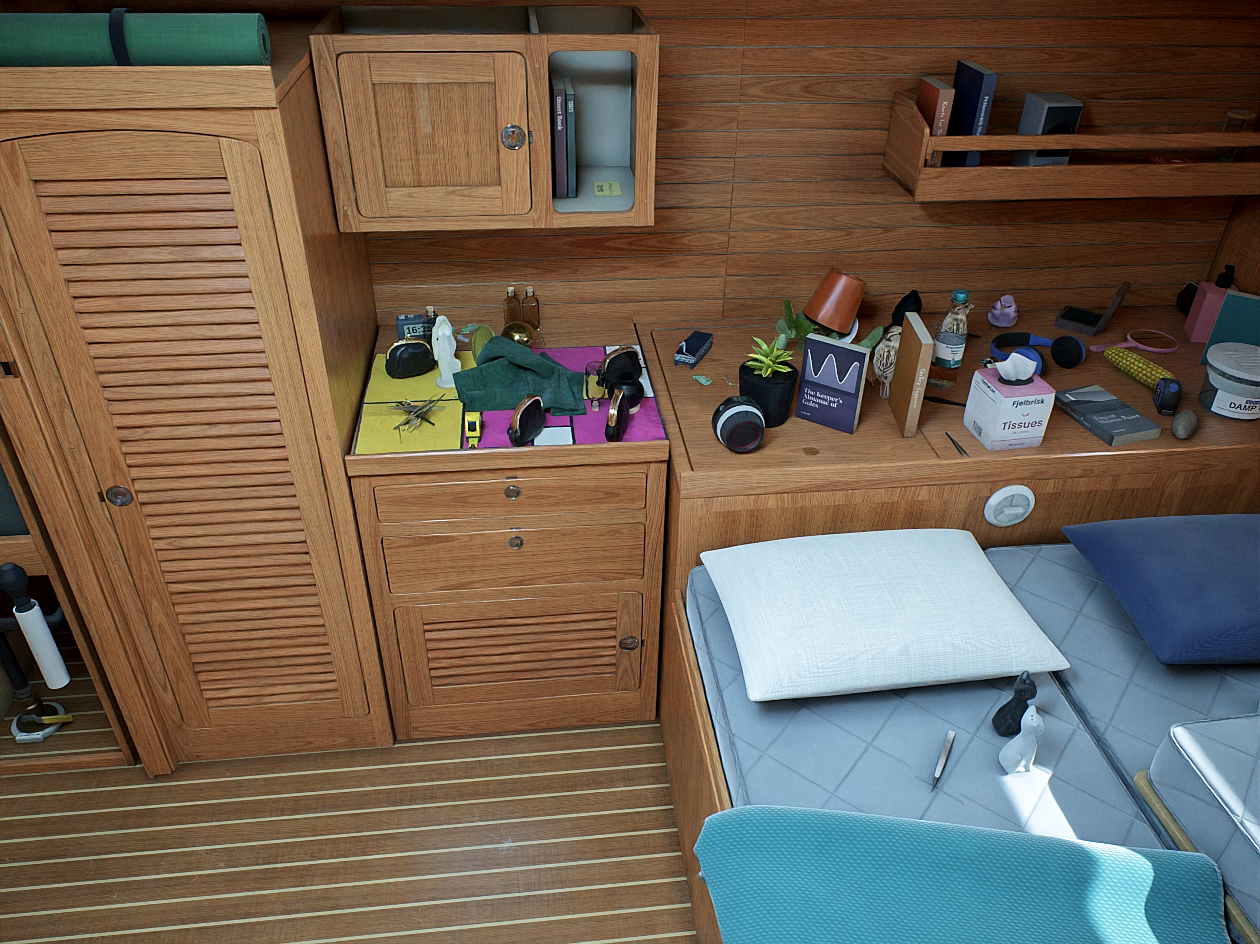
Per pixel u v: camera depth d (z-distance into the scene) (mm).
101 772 2112
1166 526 1760
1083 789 1423
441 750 2179
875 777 1432
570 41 1676
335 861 1942
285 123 1443
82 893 1875
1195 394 2098
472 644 2069
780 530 1840
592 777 2125
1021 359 1862
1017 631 1544
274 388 1656
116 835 1982
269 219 1495
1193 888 1255
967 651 1517
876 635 1511
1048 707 1557
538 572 1973
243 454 1730
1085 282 2430
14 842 1965
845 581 1596
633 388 1911
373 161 1751
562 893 1893
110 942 1794
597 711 2226
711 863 1337
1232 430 1973
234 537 1830
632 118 2029
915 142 2007
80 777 2100
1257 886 1207
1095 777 1444
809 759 1461
